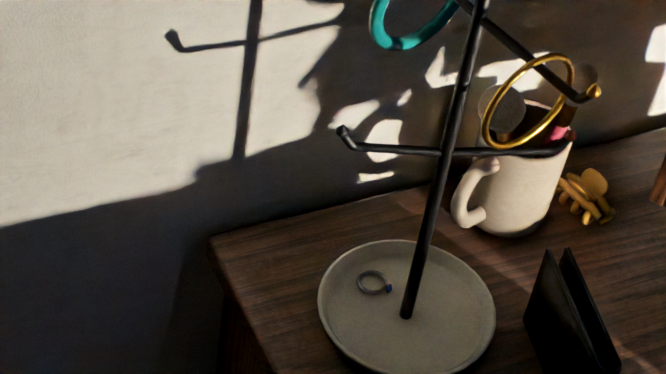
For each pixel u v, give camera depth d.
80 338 1.149
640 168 1.203
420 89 1.108
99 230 1.071
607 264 1.124
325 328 1.029
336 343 1.021
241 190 1.105
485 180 1.097
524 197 1.093
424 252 1.007
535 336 1.051
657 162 1.211
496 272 1.104
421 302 1.069
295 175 1.118
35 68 0.938
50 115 0.971
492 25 0.859
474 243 1.122
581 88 1.041
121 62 0.965
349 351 1.028
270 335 1.037
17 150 0.981
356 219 1.124
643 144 1.224
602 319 0.979
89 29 0.934
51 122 0.976
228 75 1.014
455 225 1.133
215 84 1.015
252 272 1.075
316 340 1.039
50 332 1.129
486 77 1.130
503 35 0.854
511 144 0.876
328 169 1.129
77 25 0.927
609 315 1.088
